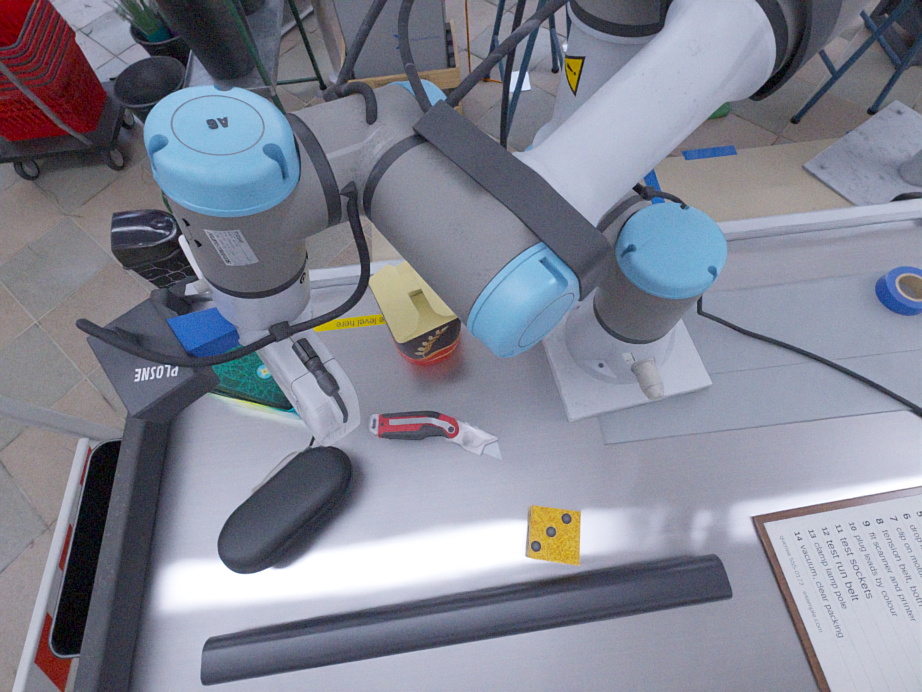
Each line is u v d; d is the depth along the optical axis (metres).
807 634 0.465
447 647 0.482
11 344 1.638
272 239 0.239
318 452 0.511
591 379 0.566
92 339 0.297
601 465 0.545
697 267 0.387
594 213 0.229
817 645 0.460
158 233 1.445
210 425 0.592
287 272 0.272
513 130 1.905
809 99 1.882
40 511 1.404
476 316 0.221
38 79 1.571
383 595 0.505
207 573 0.524
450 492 0.543
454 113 0.236
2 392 1.567
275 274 0.264
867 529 0.497
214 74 1.427
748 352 0.587
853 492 0.517
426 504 0.539
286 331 0.309
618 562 0.504
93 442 1.148
